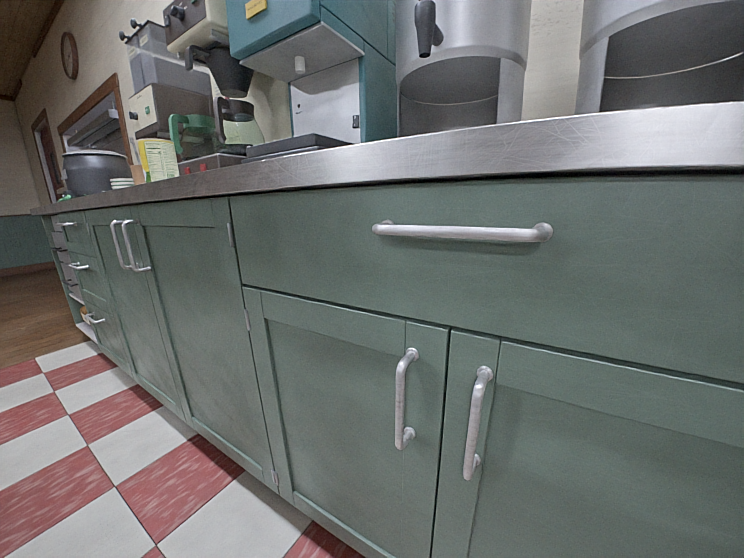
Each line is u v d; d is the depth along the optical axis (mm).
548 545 339
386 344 382
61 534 692
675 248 205
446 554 432
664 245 209
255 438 676
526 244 261
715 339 205
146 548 676
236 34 567
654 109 178
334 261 391
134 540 693
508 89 454
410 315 350
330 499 583
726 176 180
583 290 246
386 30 663
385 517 499
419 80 525
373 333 389
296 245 422
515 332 288
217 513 773
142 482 859
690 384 220
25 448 963
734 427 210
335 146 595
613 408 257
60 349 1725
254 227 464
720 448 224
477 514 386
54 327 2075
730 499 227
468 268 297
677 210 199
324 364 472
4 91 3576
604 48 368
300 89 714
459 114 659
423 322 351
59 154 3032
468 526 391
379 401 427
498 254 277
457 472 376
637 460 262
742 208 179
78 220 1034
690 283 206
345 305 416
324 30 508
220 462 941
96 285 1144
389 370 400
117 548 671
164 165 638
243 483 866
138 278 838
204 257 589
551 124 212
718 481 229
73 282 1557
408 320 358
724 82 398
